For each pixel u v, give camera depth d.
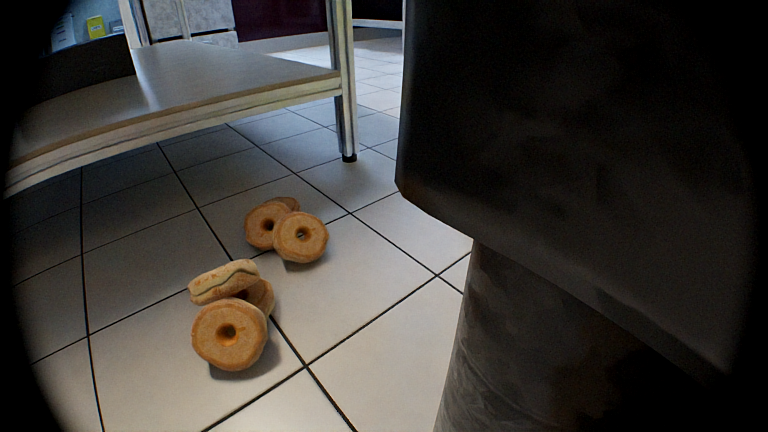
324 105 1.348
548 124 0.066
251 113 0.665
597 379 0.101
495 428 0.141
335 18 0.697
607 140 0.057
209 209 0.717
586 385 0.104
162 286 0.526
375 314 0.480
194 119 0.606
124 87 0.753
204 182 0.822
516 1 0.058
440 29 0.074
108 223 0.680
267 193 0.770
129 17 2.266
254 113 0.670
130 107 0.583
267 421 0.356
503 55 0.066
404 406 0.371
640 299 0.062
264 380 0.397
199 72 0.831
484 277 0.121
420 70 0.084
